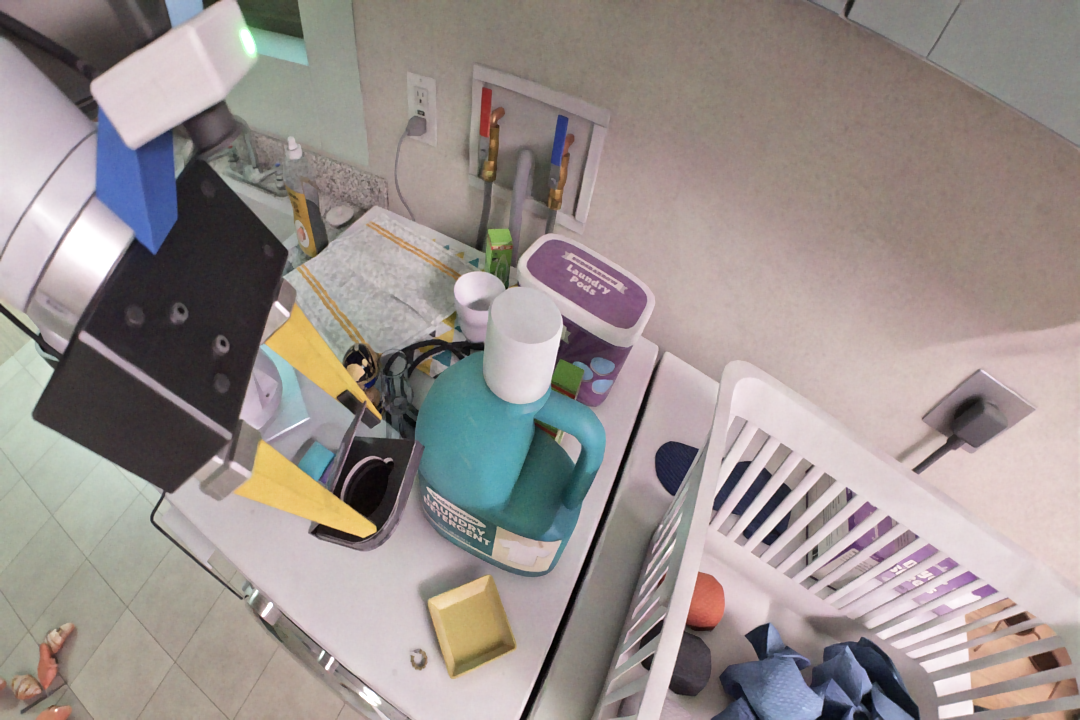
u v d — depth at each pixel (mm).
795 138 488
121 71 84
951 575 382
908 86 387
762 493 464
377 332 691
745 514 496
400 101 754
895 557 410
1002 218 404
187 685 1260
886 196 467
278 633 664
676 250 691
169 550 1454
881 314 559
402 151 833
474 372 374
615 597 538
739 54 462
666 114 557
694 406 699
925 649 536
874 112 421
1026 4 167
